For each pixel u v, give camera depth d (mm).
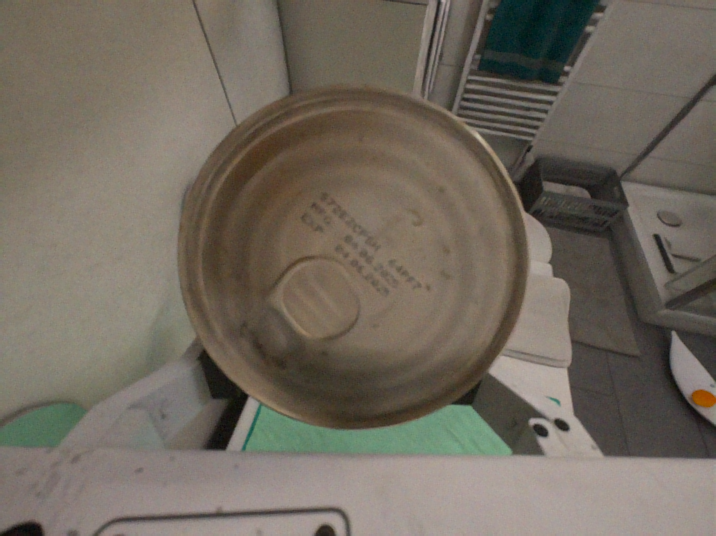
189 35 228
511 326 75
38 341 171
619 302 1421
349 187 71
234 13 270
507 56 1302
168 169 235
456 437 340
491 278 74
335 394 82
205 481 50
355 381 82
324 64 373
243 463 54
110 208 196
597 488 53
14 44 136
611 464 58
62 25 151
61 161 163
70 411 192
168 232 248
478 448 334
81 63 163
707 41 1197
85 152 174
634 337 1335
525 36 1234
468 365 80
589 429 1119
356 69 369
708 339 1341
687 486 54
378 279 76
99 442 62
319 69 379
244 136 68
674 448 1093
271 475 52
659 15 1169
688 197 1678
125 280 218
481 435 342
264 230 73
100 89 175
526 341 407
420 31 323
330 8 325
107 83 178
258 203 71
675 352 1265
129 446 63
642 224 1540
